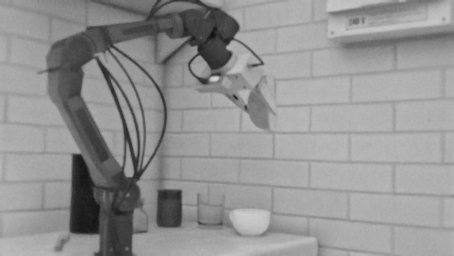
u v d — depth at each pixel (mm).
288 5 1611
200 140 1785
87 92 1649
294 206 1568
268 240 1399
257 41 1670
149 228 1566
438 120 1342
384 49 1432
